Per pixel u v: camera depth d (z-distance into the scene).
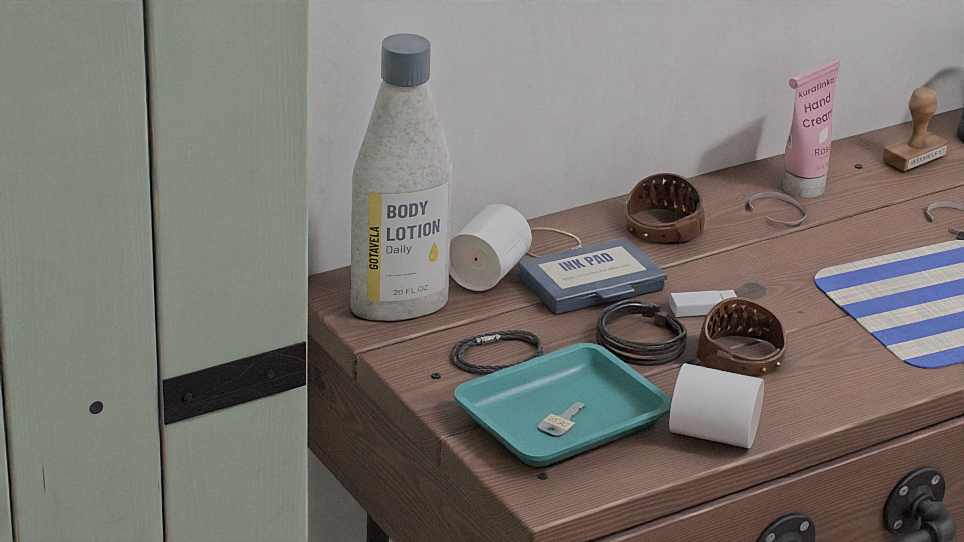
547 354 1.883
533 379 1.872
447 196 1.925
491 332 1.943
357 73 1.952
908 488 1.914
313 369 2.051
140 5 1.241
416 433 1.846
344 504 2.176
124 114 1.268
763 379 1.904
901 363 1.934
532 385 1.869
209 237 1.336
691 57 2.146
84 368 1.333
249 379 1.399
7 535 1.358
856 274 2.058
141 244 1.314
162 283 1.334
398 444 1.930
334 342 1.946
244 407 1.409
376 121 1.875
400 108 1.864
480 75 2.023
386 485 1.971
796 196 2.188
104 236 1.298
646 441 1.818
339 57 1.934
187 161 1.303
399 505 1.957
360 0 1.919
